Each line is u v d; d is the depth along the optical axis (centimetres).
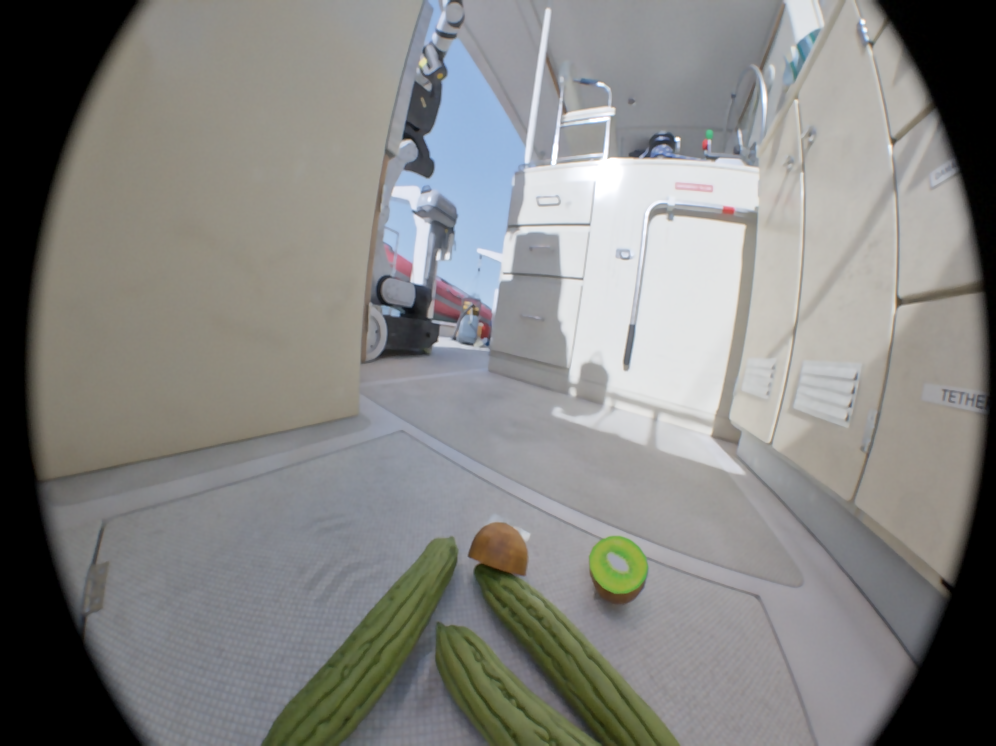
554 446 49.4
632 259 85.6
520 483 35.0
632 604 18.0
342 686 7.6
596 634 15.5
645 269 83.5
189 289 18.1
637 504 33.2
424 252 236.4
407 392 64.8
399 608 12.4
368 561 18.1
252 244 23.9
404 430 43.8
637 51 119.6
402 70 35.2
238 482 20.2
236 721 5.1
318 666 9.8
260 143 21.1
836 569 17.2
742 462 53.9
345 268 37.1
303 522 19.3
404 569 18.5
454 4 58.8
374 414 47.3
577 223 94.2
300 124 24.6
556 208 97.7
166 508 12.5
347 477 27.6
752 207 62.1
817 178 25.6
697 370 76.5
